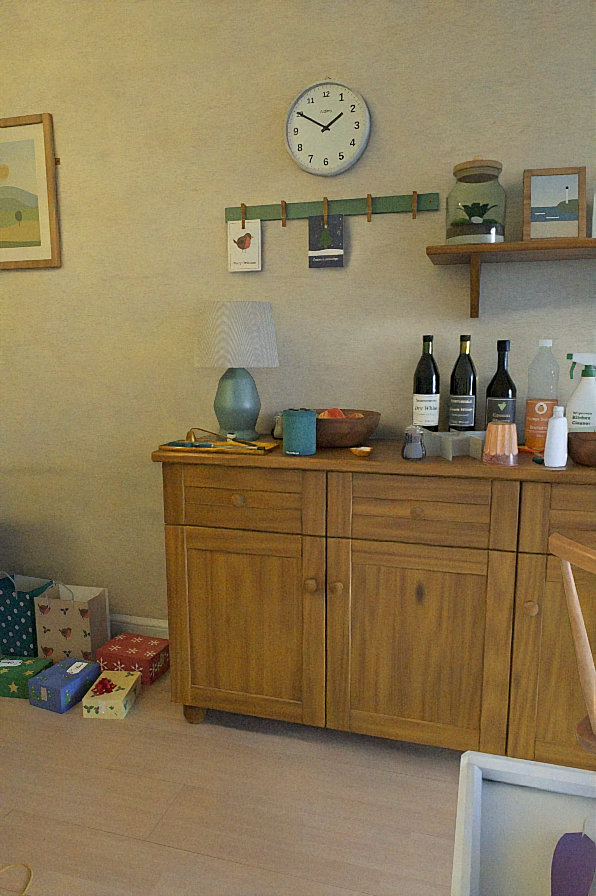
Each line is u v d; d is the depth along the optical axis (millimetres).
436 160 1783
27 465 2340
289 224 1928
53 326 2216
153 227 2053
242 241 1956
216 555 1711
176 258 2048
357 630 1631
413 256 1842
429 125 1774
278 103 1881
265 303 1802
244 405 1841
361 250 1880
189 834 1430
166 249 2053
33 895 1271
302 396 2002
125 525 2262
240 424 1859
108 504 2268
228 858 1362
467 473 1465
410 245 1839
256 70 1883
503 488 1467
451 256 1652
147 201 2045
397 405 1923
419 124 1781
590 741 1052
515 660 1523
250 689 1747
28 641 2226
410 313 1869
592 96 1653
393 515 1556
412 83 1770
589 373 1623
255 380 2038
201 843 1404
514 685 1533
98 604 2172
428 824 1458
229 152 1945
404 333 1883
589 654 1028
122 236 2089
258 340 1782
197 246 2022
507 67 1698
